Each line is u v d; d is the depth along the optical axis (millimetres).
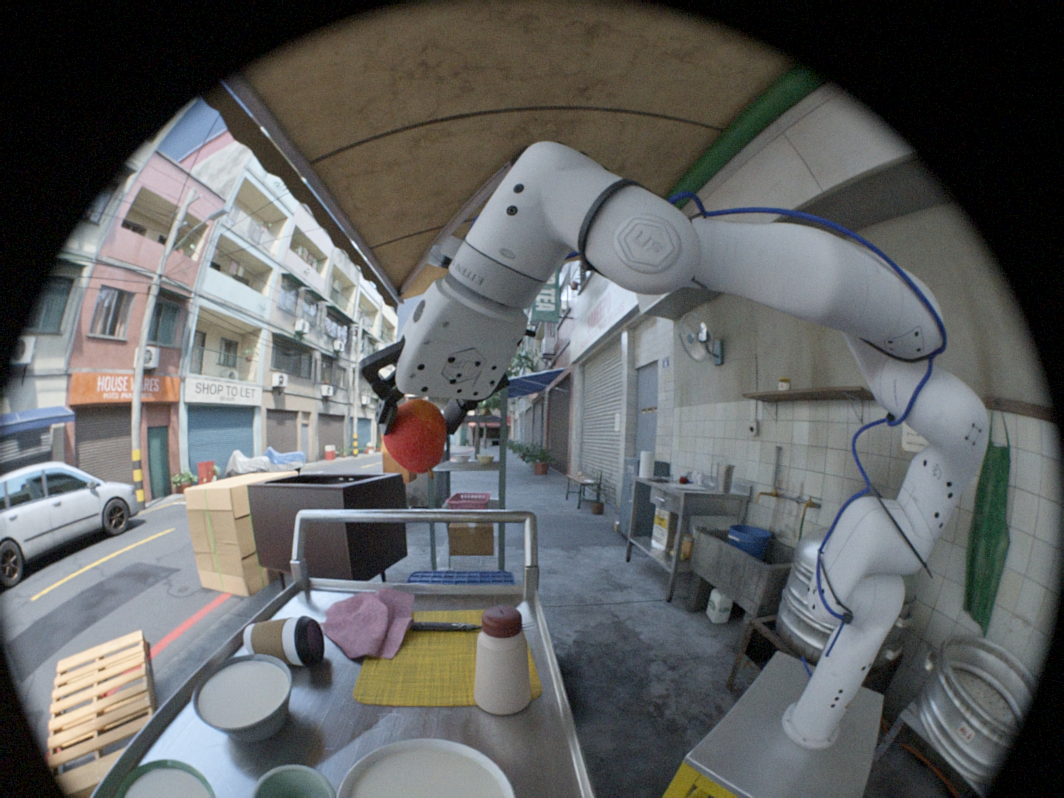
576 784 221
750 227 160
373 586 561
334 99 320
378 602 454
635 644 1733
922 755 403
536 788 218
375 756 190
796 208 748
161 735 144
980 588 361
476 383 295
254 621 387
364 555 1724
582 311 6449
